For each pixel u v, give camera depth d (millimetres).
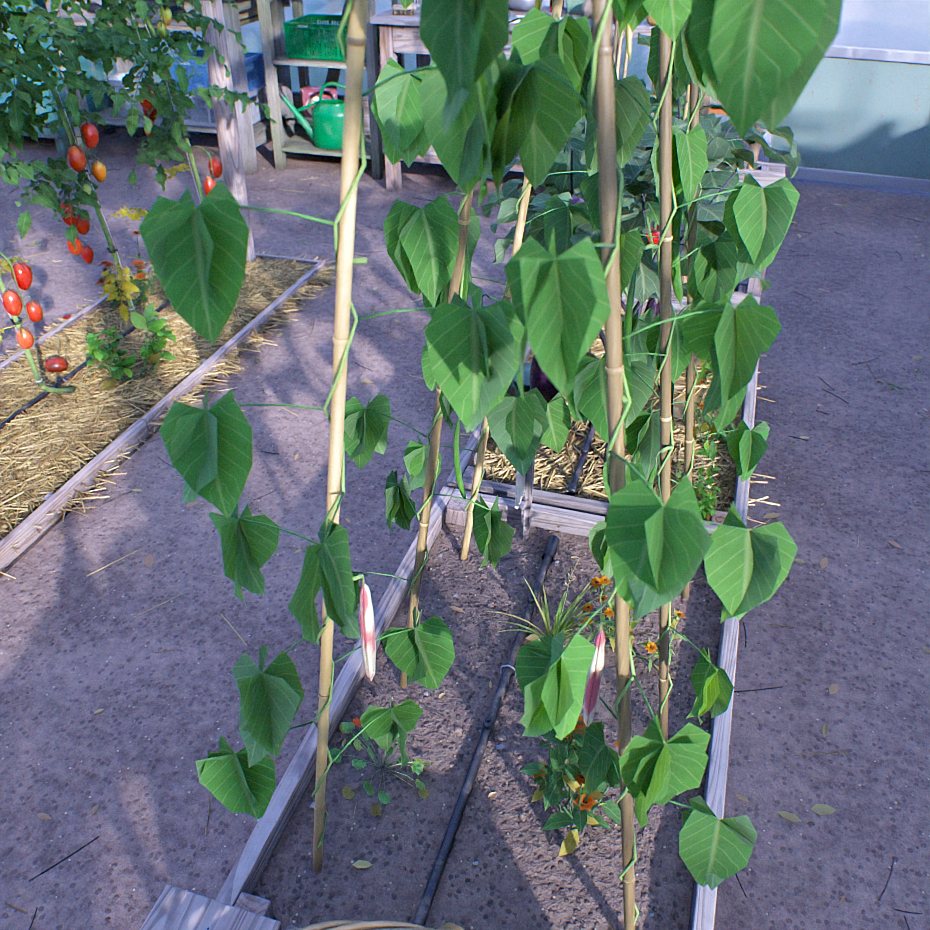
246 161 4589
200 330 664
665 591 642
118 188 4445
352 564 2126
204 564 2122
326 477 2416
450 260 932
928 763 1664
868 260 3714
